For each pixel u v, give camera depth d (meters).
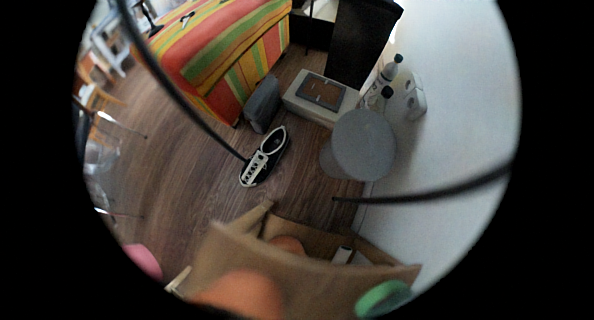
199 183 0.457
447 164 0.152
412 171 0.258
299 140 0.583
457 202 0.085
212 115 0.504
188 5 0.473
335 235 0.269
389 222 0.232
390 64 0.417
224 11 0.307
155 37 0.285
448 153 0.160
